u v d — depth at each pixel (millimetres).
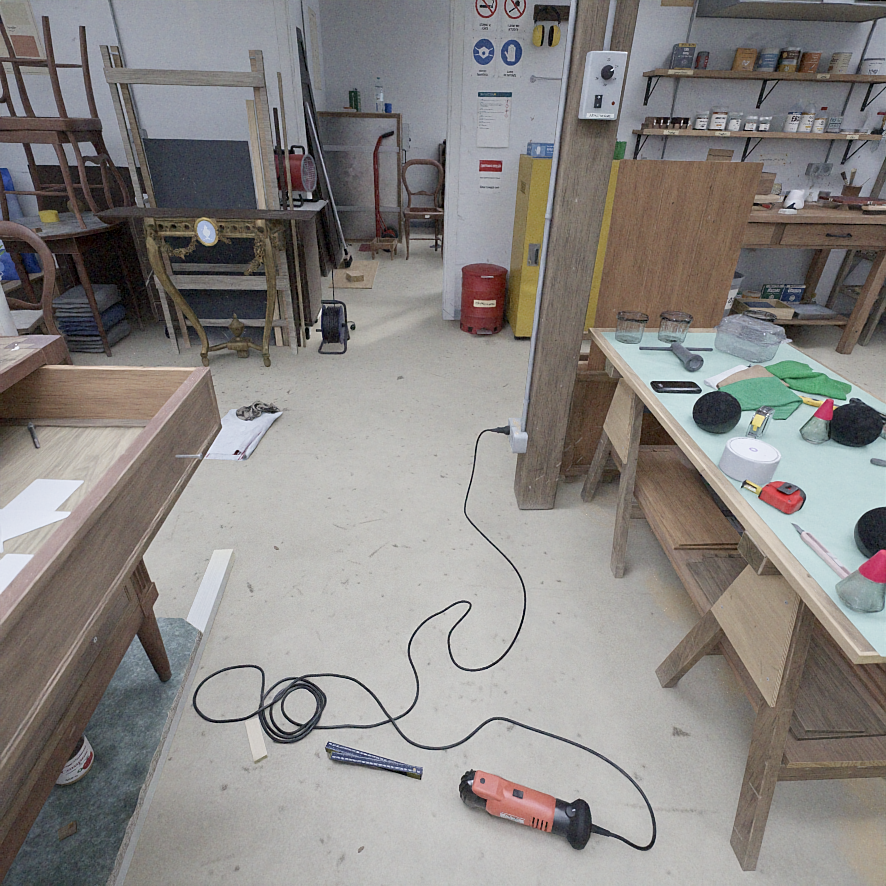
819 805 1194
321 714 1344
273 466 2285
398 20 6057
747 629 1048
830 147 3469
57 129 2664
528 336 3712
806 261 3866
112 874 1005
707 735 1325
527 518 2026
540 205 3165
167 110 3243
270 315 3043
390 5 5984
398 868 1077
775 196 3189
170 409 757
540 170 3068
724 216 1807
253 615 1609
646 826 1151
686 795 1205
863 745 1041
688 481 1754
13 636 460
